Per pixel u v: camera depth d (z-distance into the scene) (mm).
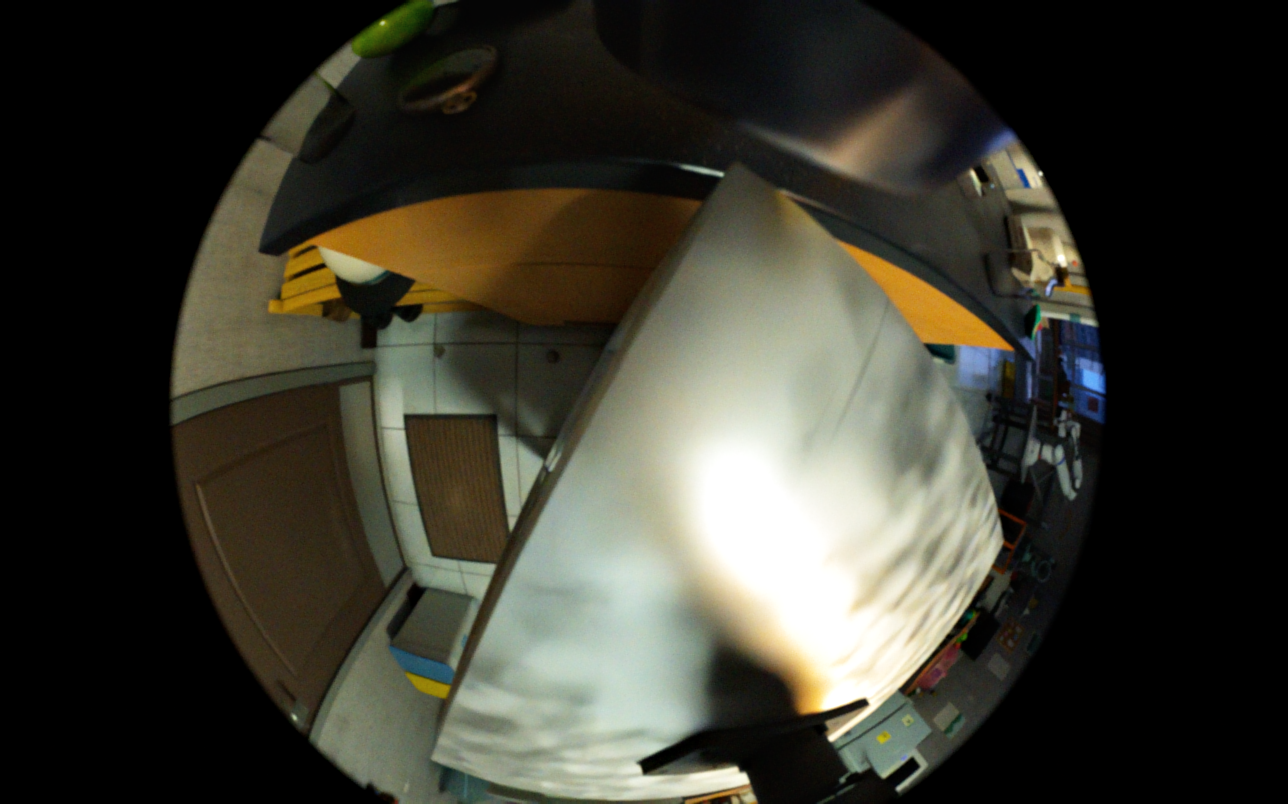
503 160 79
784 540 75
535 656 73
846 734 582
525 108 74
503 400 957
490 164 79
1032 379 1600
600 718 84
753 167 89
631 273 282
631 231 177
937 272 109
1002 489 1707
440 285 303
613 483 66
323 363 593
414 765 351
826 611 85
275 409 398
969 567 116
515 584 68
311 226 72
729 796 522
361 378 799
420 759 422
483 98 70
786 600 80
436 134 71
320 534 533
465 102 69
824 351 67
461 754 92
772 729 102
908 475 79
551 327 937
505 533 1033
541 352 947
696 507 69
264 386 347
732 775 140
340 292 387
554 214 150
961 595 127
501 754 91
